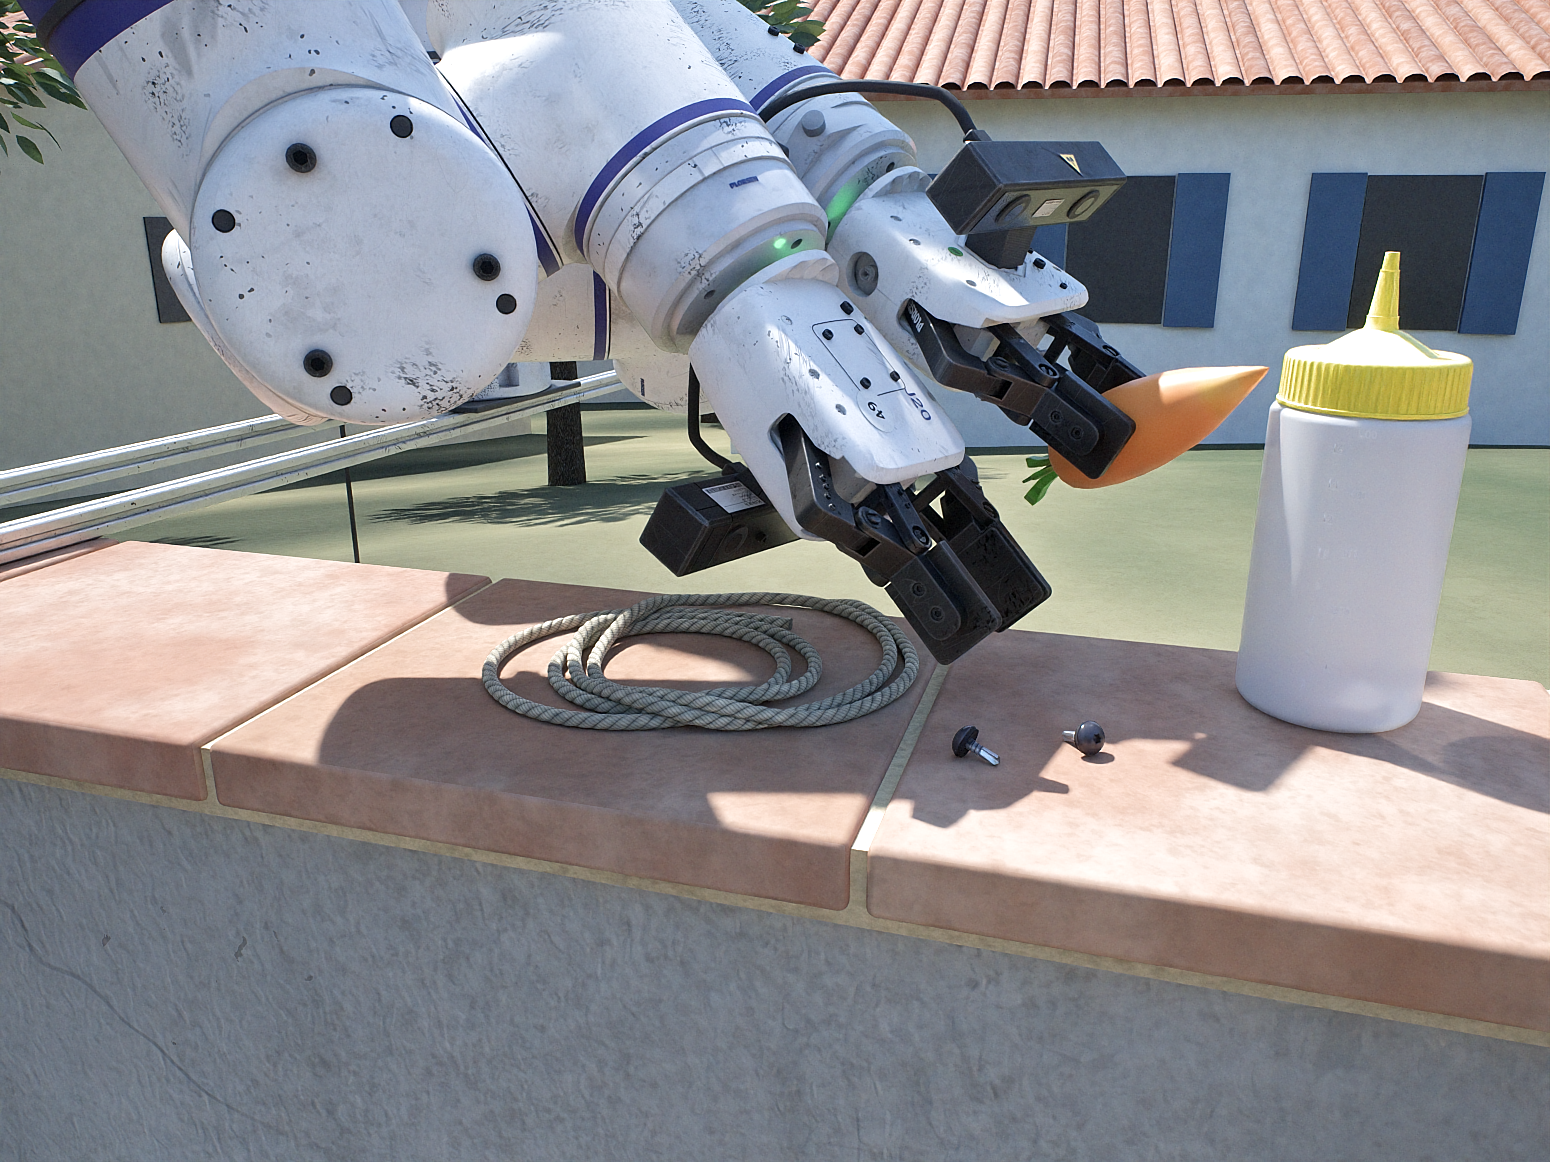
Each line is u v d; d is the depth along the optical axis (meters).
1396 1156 0.400
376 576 0.693
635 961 0.470
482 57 0.491
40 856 0.554
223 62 0.326
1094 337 0.573
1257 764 0.463
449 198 0.345
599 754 0.468
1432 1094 0.390
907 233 0.540
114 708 0.510
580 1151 0.509
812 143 0.556
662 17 0.502
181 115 0.332
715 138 0.481
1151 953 0.382
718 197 0.474
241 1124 0.569
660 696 0.491
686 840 0.422
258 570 0.703
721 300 0.517
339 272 0.342
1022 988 0.423
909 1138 0.456
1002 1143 0.445
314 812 0.469
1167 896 0.376
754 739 0.482
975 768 0.459
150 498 0.802
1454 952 0.353
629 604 0.645
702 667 0.557
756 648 0.581
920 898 0.401
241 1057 0.555
